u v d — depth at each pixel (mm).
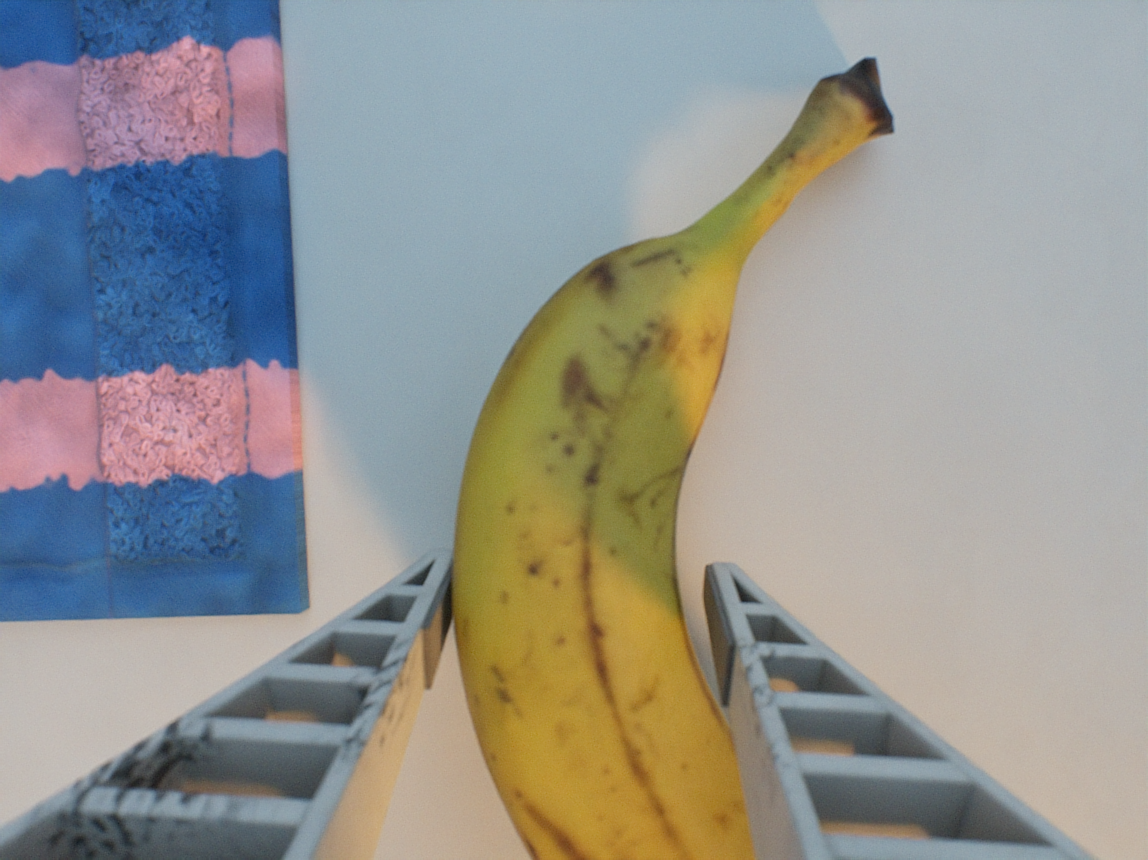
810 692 103
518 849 144
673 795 105
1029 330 131
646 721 106
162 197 142
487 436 111
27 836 68
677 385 111
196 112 141
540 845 108
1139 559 131
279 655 96
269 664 94
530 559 107
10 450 148
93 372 145
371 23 141
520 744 106
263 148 140
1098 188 129
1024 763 134
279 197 140
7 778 155
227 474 143
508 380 111
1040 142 130
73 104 144
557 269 139
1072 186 130
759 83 134
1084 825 134
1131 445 130
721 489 138
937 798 80
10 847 67
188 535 145
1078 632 132
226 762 83
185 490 144
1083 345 130
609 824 105
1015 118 130
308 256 144
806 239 135
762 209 118
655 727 107
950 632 135
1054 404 131
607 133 138
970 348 132
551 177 139
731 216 117
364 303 143
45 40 144
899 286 133
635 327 109
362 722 84
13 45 144
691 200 136
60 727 153
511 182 140
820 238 134
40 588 148
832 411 135
